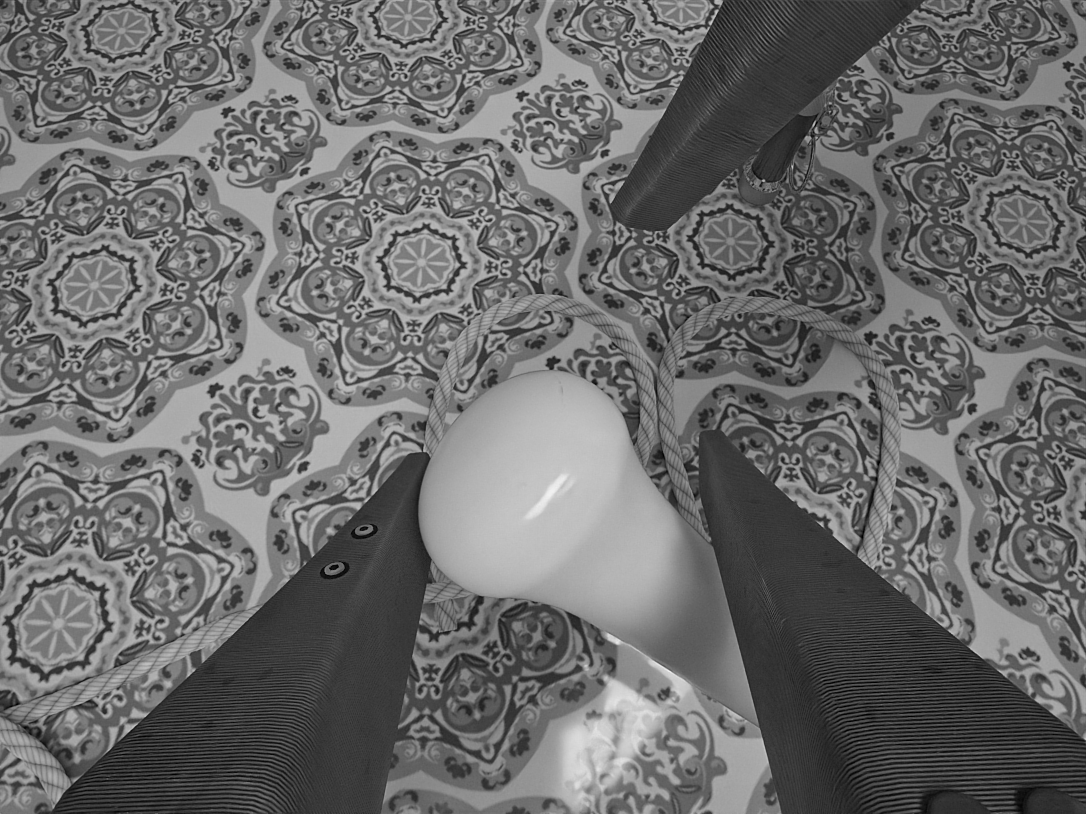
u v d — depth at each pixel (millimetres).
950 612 297
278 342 324
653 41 387
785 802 74
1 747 269
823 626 69
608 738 277
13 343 319
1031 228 357
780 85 91
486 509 90
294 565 293
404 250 341
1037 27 399
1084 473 318
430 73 375
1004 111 380
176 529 296
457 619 289
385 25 384
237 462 306
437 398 310
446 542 94
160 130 358
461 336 320
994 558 304
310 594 83
